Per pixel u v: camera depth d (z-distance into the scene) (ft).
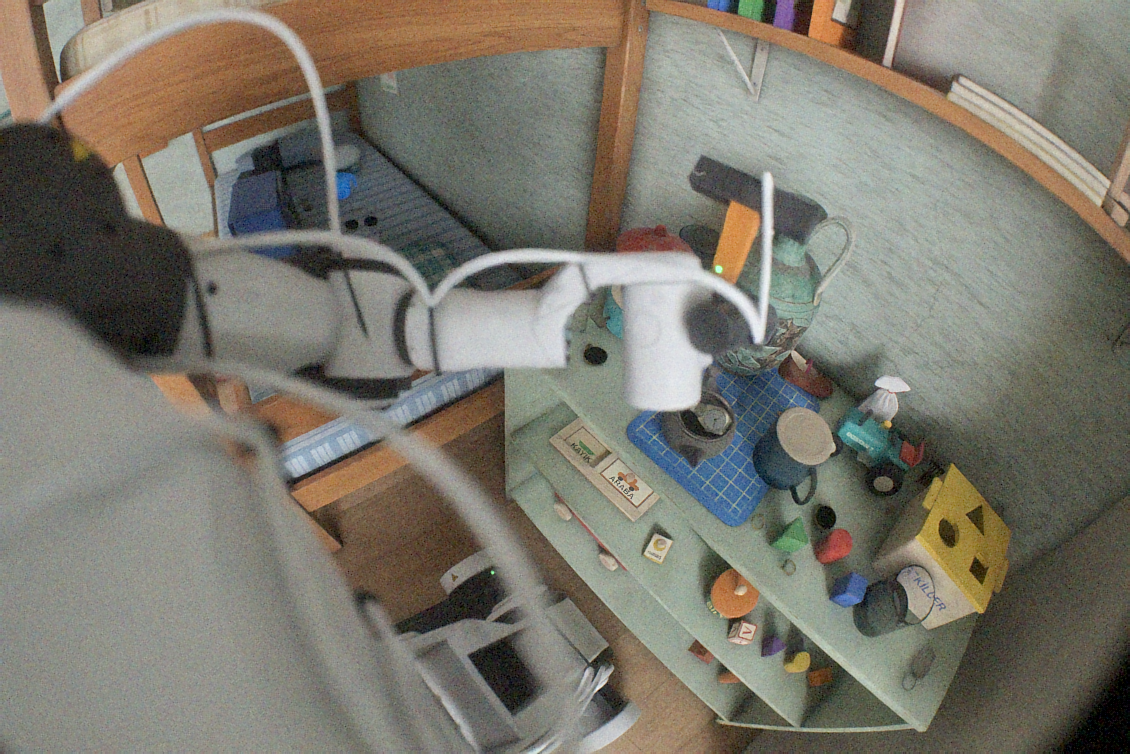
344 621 0.360
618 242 2.187
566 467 2.910
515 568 0.276
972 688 0.635
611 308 2.335
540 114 3.488
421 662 1.170
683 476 1.743
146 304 0.451
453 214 5.706
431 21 1.612
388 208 5.343
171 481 0.203
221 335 0.700
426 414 3.425
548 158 3.646
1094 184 0.425
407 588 3.270
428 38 1.655
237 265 0.764
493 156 4.348
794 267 1.711
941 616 0.878
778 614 1.961
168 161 5.838
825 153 1.760
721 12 1.326
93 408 0.188
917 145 1.328
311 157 5.740
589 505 2.687
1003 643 0.679
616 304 2.319
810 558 1.377
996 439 1.228
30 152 0.310
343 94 7.183
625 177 2.947
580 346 2.339
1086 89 0.482
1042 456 0.954
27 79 0.657
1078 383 0.771
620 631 2.995
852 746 1.036
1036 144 0.581
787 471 1.554
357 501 3.900
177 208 6.387
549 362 1.126
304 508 2.915
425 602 3.183
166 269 0.575
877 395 1.696
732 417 1.764
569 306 1.075
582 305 2.284
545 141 3.584
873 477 1.531
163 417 0.213
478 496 0.352
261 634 0.177
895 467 1.449
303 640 0.229
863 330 1.889
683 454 1.686
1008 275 1.090
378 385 1.100
